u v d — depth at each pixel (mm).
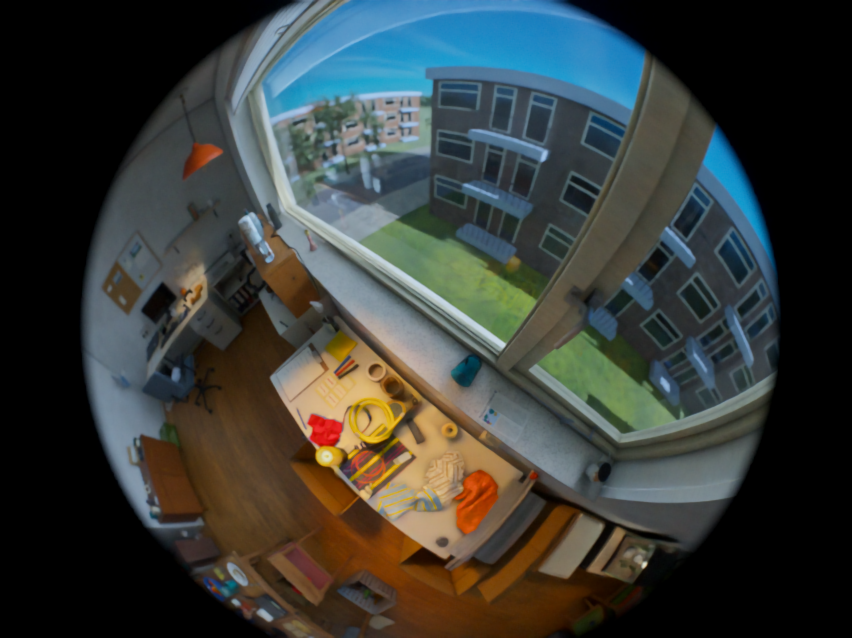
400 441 902
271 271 806
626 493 354
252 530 849
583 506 744
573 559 497
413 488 787
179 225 966
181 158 536
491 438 750
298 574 424
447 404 958
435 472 784
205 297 1350
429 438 917
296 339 1195
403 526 678
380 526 1142
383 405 992
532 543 716
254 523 907
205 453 1150
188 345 1669
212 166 941
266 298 1195
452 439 915
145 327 899
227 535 678
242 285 1862
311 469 1122
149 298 847
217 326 1602
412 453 873
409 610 608
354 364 1096
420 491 777
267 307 1156
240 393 1606
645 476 329
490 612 551
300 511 1113
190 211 967
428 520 700
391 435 914
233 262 1633
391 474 815
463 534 657
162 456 617
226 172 1139
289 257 851
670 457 273
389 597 633
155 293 914
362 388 1031
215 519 735
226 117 473
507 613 508
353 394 1012
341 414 955
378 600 663
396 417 922
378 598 664
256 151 848
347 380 1046
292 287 965
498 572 637
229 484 1061
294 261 887
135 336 753
